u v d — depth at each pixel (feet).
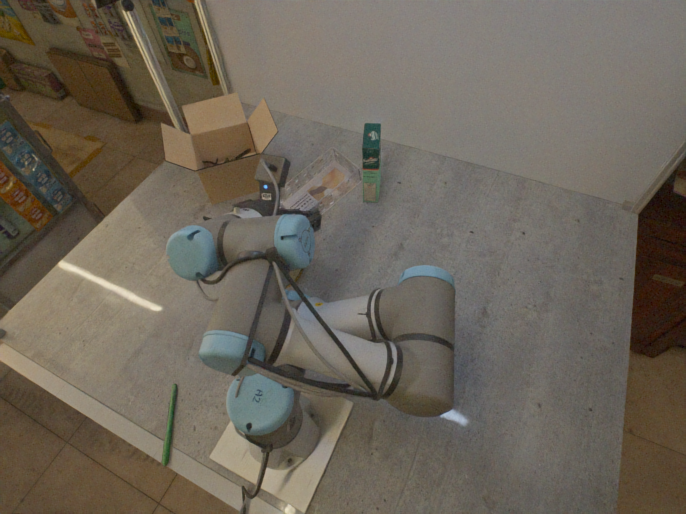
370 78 3.369
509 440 2.240
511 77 2.855
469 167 3.545
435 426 2.301
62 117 8.889
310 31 3.277
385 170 3.565
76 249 3.180
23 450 4.803
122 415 2.542
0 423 5.002
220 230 1.515
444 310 1.571
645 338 4.700
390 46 3.077
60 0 7.030
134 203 3.454
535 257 2.957
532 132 3.101
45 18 7.508
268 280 1.345
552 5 2.417
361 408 2.378
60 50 8.044
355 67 3.351
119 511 4.394
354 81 3.461
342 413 2.339
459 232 3.123
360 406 2.385
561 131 2.992
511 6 2.518
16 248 4.889
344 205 3.338
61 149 8.190
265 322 1.273
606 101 2.693
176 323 2.758
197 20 6.031
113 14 6.649
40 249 5.140
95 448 4.792
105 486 4.546
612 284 2.796
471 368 2.491
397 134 3.694
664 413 4.757
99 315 2.818
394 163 3.613
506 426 2.284
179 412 2.404
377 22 2.977
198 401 2.439
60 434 4.901
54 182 4.838
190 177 3.617
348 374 1.371
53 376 2.576
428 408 1.396
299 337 1.316
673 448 4.529
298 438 2.051
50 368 2.598
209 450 2.273
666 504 4.215
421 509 2.065
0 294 4.819
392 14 2.884
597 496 2.060
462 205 3.286
